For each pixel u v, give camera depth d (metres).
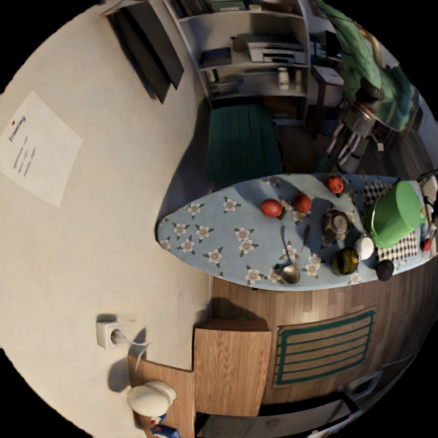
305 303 1.260
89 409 0.184
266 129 0.963
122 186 0.531
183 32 0.826
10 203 0.179
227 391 0.808
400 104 0.292
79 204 0.370
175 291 0.849
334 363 0.996
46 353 0.183
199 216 0.672
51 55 0.133
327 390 0.892
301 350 1.135
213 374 0.868
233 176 0.919
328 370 0.987
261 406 1.008
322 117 1.421
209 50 1.251
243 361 0.863
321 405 0.668
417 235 0.420
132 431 0.257
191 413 0.344
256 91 1.429
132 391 0.306
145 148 0.649
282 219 0.603
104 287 0.430
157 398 0.304
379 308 1.030
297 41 0.857
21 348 0.112
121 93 0.474
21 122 0.162
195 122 1.223
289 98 1.542
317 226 0.567
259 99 1.829
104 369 0.338
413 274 0.957
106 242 0.458
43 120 0.225
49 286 0.262
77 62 0.248
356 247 0.464
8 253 0.168
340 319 1.129
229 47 1.206
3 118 0.095
